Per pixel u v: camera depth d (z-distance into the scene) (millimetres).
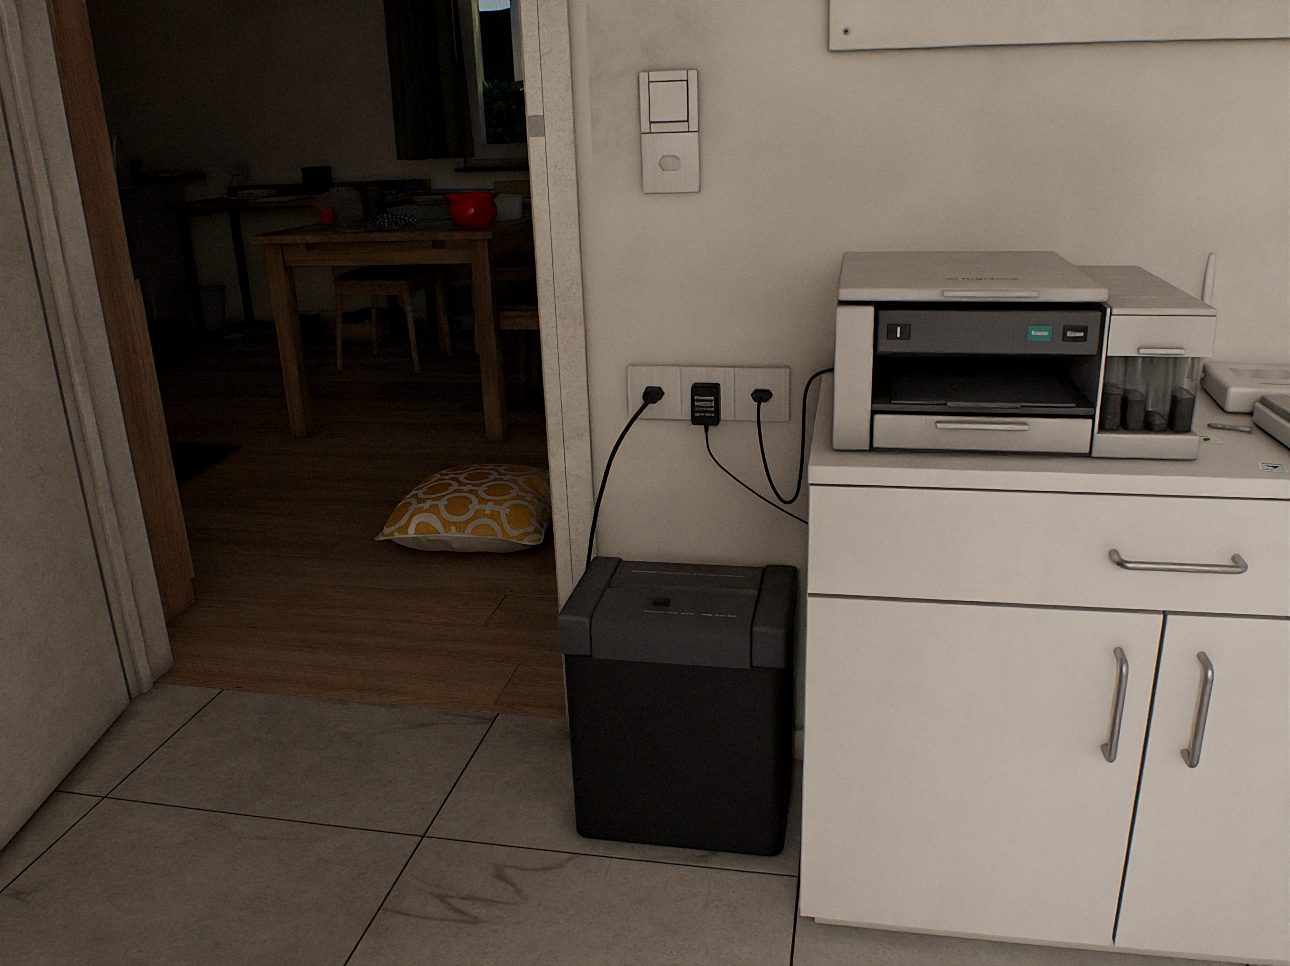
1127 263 1455
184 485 3376
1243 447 1164
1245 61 1343
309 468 3503
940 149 1456
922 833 1288
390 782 1790
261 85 5869
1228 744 1169
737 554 1722
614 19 1484
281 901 1513
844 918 1354
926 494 1144
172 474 2417
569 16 1495
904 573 1179
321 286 6205
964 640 1192
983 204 1468
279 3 5693
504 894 1516
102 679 1951
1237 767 1176
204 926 1466
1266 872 1213
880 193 1491
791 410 1624
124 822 1699
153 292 5958
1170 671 1155
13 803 1660
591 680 1530
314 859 1601
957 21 1387
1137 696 1172
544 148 1554
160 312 6045
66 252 1862
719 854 1585
